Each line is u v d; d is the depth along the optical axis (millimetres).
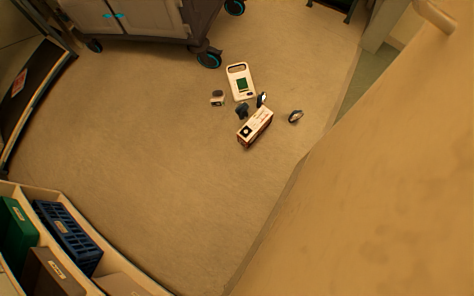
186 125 1089
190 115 1106
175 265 879
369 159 218
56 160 1040
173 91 1154
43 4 815
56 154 1052
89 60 1269
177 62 1217
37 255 438
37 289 464
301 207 423
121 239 911
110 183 999
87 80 1212
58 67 1159
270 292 275
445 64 126
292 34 1272
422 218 94
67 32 1111
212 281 857
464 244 56
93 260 735
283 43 1247
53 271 441
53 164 1032
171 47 1258
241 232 927
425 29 183
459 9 113
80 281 498
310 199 388
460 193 73
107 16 836
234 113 1104
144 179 1005
